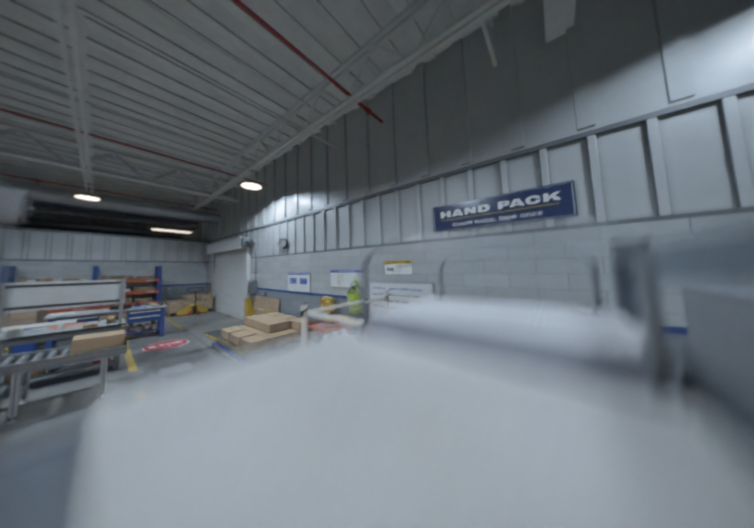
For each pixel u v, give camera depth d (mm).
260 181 4898
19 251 5059
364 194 3200
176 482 80
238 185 6183
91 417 118
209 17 2137
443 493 74
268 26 1826
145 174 5581
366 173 3138
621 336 211
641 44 1573
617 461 86
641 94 1563
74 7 1617
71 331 2510
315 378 154
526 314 314
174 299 7009
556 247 1821
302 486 77
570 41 1789
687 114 1453
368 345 220
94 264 5848
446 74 2488
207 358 3086
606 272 1634
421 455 90
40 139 4085
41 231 5297
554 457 88
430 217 2569
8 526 91
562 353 198
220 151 4532
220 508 71
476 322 272
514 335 221
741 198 1302
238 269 5922
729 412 129
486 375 155
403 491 75
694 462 85
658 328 145
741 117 1328
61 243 5499
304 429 105
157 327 4348
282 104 3305
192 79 2825
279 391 138
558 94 1855
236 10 2083
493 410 117
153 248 6737
